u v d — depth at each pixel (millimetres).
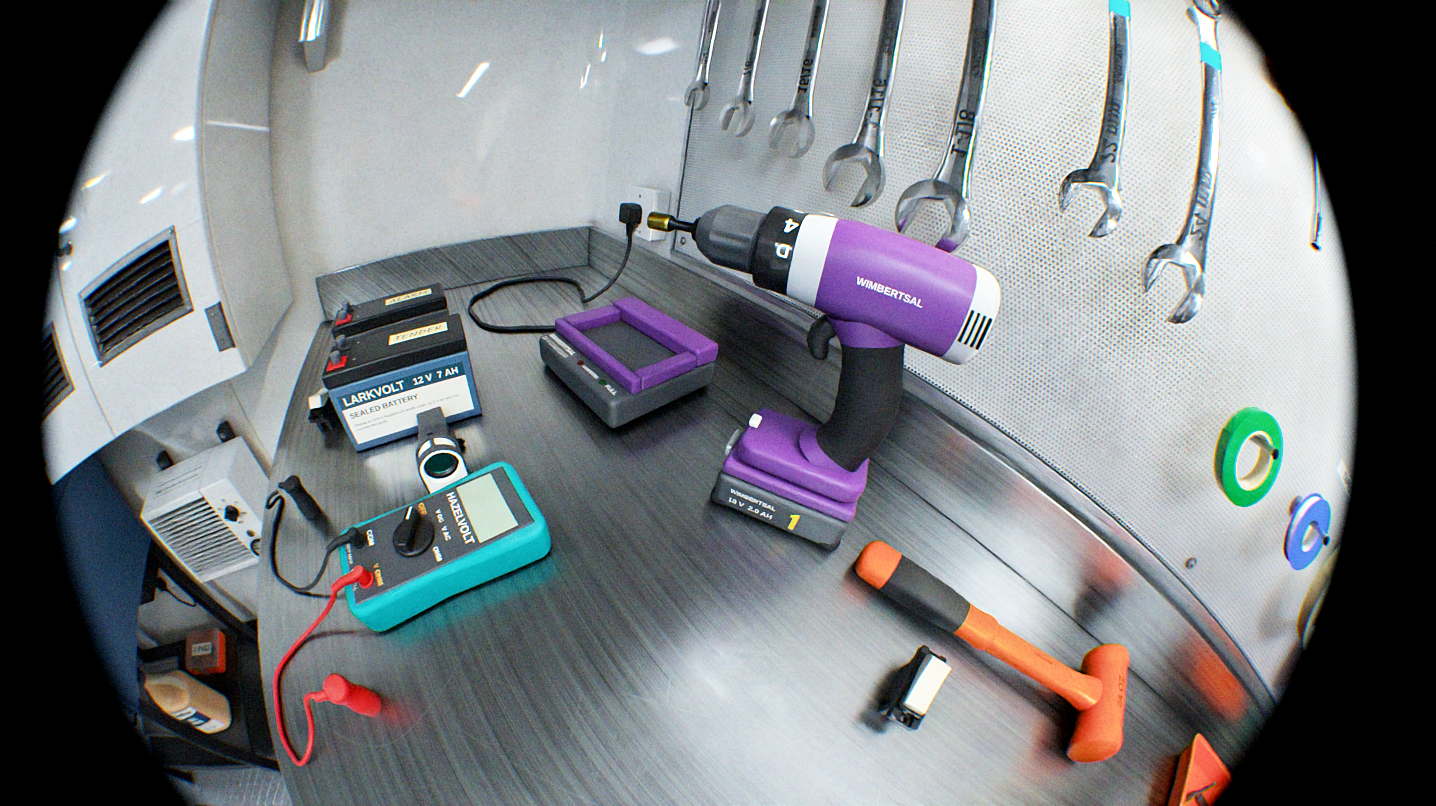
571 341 418
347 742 87
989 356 257
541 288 656
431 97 406
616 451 347
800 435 283
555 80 527
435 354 291
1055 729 121
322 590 160
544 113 558
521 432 346
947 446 309
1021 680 169
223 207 155
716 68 369
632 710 167
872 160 244
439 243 571
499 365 433
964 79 163
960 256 267
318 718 88
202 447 302
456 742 121
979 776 113
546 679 172
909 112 236
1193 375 113
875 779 130
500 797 102
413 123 413
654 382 372
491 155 545
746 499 292
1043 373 220
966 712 159
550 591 223
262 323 281
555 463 322
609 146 637
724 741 156
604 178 680
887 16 178
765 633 220
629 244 588
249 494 352
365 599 148
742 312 479
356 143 361
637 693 176
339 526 207
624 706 168
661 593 238
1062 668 145
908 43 203
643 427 381
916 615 232
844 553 282
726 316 505
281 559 159
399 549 180
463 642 176
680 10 386
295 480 184
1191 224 72
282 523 182
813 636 220
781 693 184
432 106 417
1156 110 69
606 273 743
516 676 169
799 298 214
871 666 199
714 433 389
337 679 97
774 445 279
